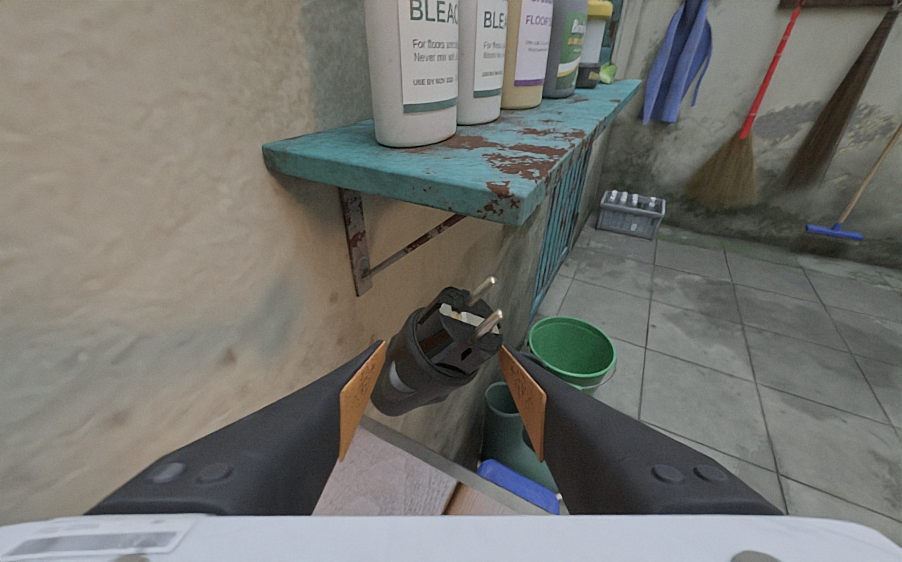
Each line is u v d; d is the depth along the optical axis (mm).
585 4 471
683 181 2463
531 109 419
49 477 200
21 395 181
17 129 157
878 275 2107
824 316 1770
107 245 196
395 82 229
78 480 213
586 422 81
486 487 329
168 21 194
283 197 287
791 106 2043
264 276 291
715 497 54
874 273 2125
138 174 200
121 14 177
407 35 217
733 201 2385
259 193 268
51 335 185
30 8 152
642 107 2326
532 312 1625
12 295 169
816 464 1135
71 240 182
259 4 232
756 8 1927
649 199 2556
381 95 235
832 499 1047
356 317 418
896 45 1770
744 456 1152
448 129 272
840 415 1290
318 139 271
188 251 234
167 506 50
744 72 2066
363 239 382
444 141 274
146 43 188
